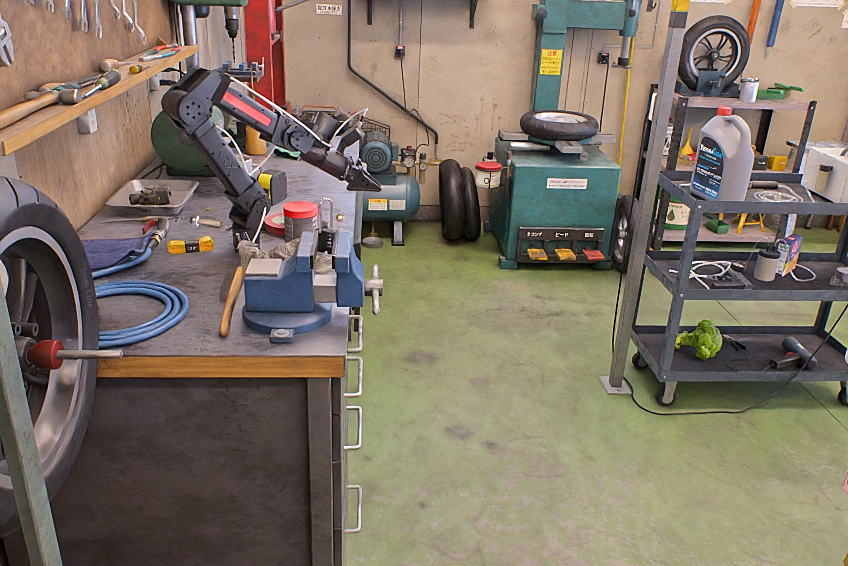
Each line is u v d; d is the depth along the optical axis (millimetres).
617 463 2325
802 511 2150
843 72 4202
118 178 1971
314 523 1359
